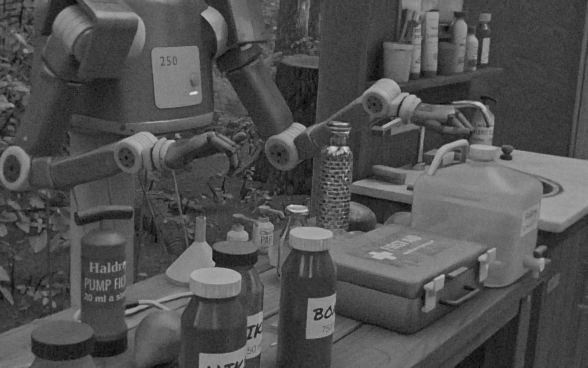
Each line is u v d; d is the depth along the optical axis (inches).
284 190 227.33
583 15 121.45
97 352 53.06
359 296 60.38
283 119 89.05
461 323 61.40
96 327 52.88
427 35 94.37
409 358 55.33
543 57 125.53
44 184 75.65
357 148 90.67
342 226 77.70
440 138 107.28
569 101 124.35
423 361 55.75
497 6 127.91
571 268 89.15
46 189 87.35
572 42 122.87
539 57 125.85
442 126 77.57
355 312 60.77
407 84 88.73
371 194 89.01
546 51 125.15
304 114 225.30
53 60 73.98
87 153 72.80
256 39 86.05
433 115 78.10
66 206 189.04
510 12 127.08
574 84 123.59
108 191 86.84
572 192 91.08
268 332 58.14
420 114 78.81
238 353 43.55
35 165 76.18
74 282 89.03
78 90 76.03
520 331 75.74
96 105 78.94
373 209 89.84
